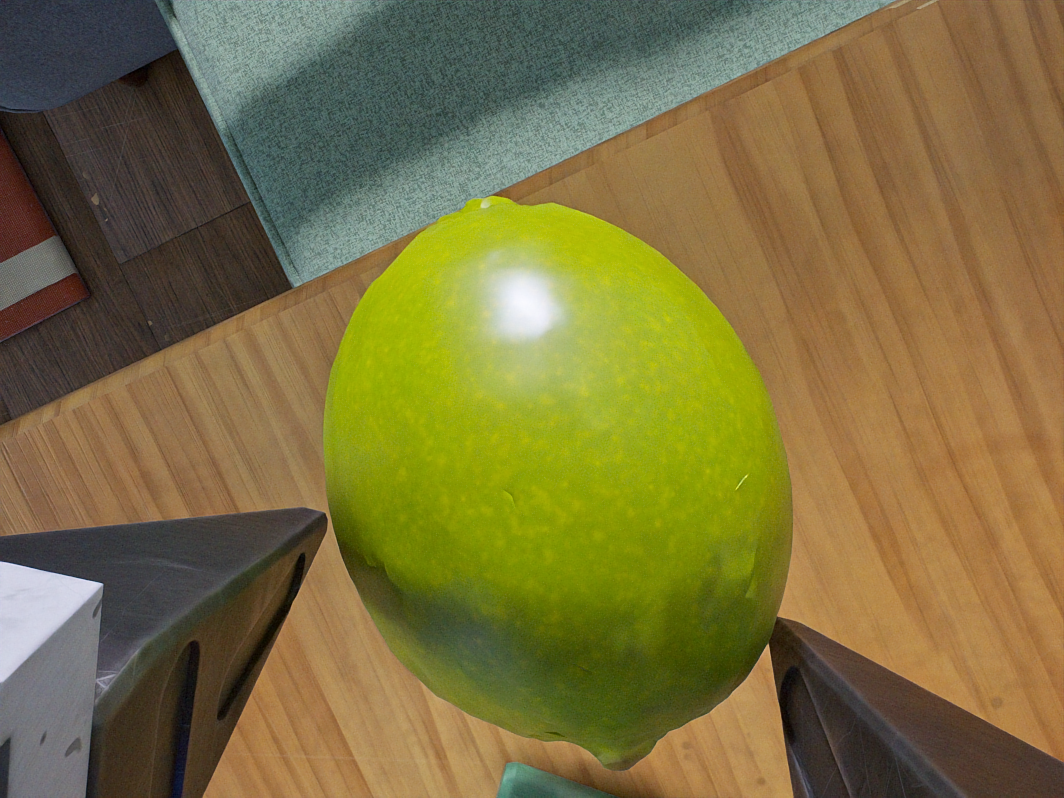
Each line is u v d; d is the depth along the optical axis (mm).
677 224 165
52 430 177
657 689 86
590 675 84
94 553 76
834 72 161
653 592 82
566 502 80
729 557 85
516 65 427
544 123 429
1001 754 80
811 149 162
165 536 86
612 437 81
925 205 162
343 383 97
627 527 81
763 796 176
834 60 160
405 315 91
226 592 75
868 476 168
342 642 178
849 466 168
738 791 176
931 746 78
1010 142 160
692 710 90
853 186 163
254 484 176
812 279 165
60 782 50
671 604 83
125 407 176
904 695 92
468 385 84
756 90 162
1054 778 77
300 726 181
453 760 179
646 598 82
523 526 81
